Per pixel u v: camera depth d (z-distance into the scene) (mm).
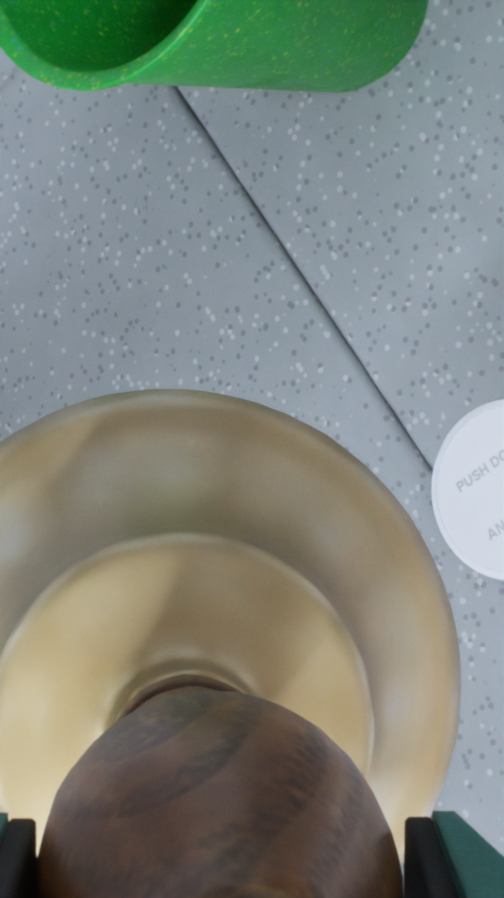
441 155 481
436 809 479
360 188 497
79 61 436
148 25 470
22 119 574
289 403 510
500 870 117
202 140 531
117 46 455
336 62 462
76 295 559
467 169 476
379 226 493
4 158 579
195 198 531
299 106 509
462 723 475
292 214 510
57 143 565
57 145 565
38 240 569
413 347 486
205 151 530
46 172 568
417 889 122
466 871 117
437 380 481
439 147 482
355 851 114
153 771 118
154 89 542
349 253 499
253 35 423
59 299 563
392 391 489
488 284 472
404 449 487
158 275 540
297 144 510
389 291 490
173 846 108
